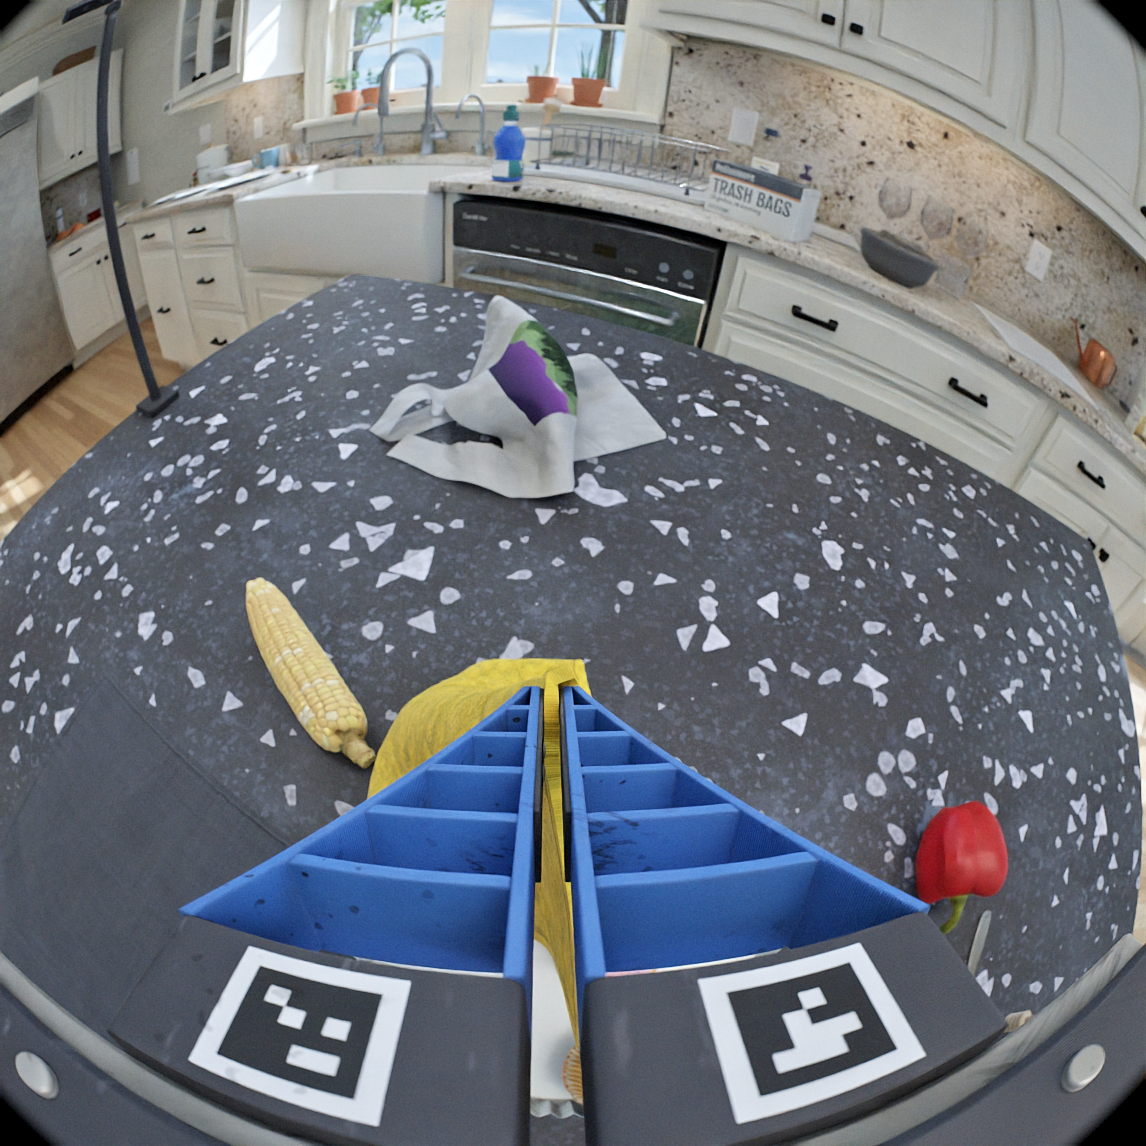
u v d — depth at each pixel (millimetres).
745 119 1031
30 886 202
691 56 941
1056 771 362
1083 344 915
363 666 408
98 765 303
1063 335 948
